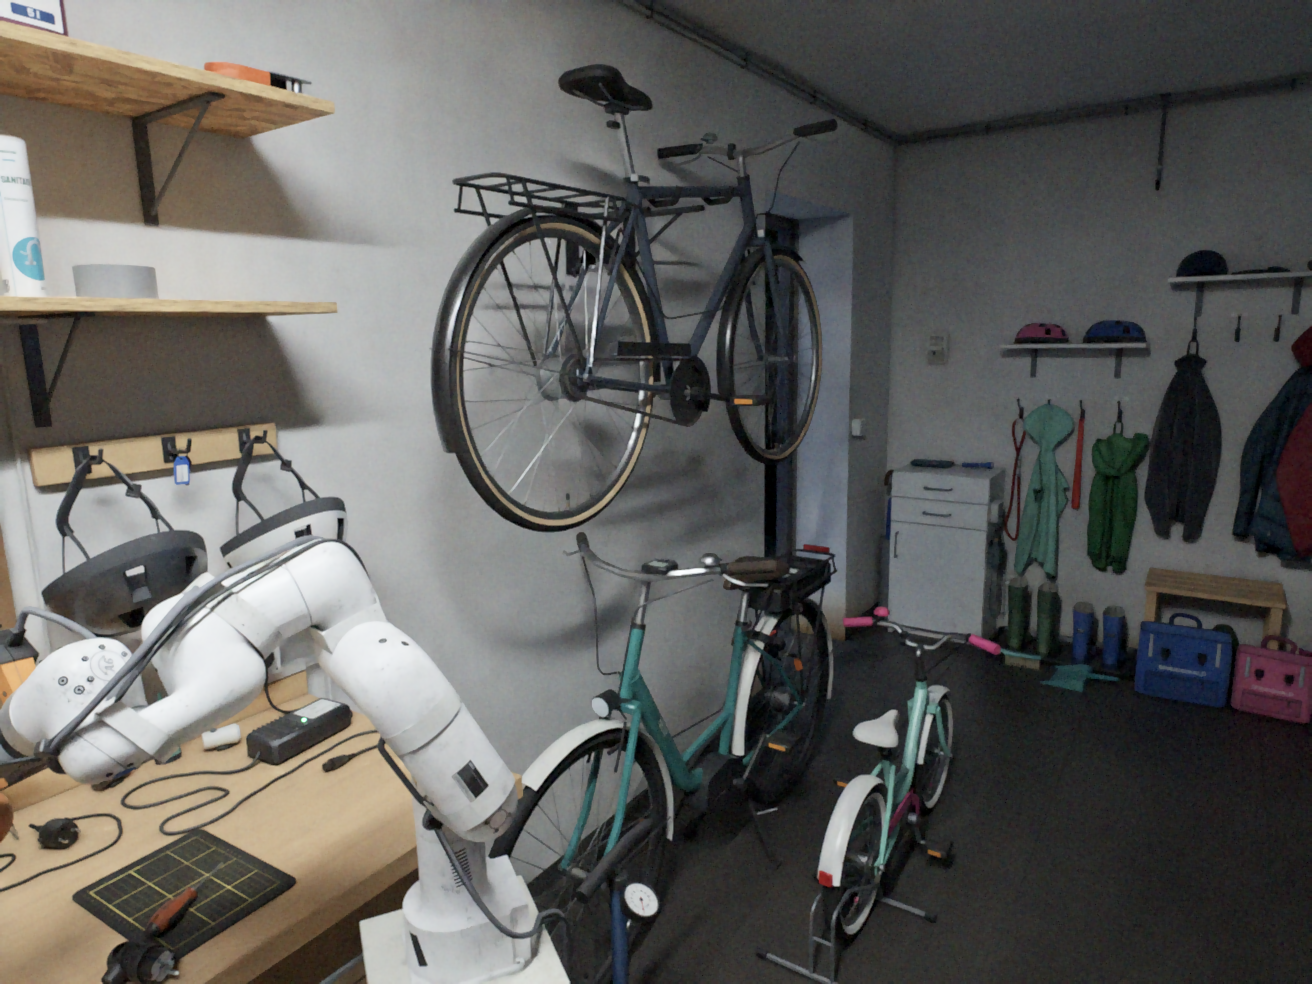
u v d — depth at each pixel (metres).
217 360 1.508
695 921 2.294
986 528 4.047
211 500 1.520
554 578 2.345
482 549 2.102
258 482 1.592
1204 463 3.707
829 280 4.061
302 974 1.092
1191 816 2.729
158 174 1.399
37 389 1.277
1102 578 4.121
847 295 4.022
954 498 4.111
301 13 1.585
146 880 1.110
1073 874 2.455
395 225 1.802
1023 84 3.442
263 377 1.583
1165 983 2.044
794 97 3.329
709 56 2.784
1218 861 2.500
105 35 1.318
